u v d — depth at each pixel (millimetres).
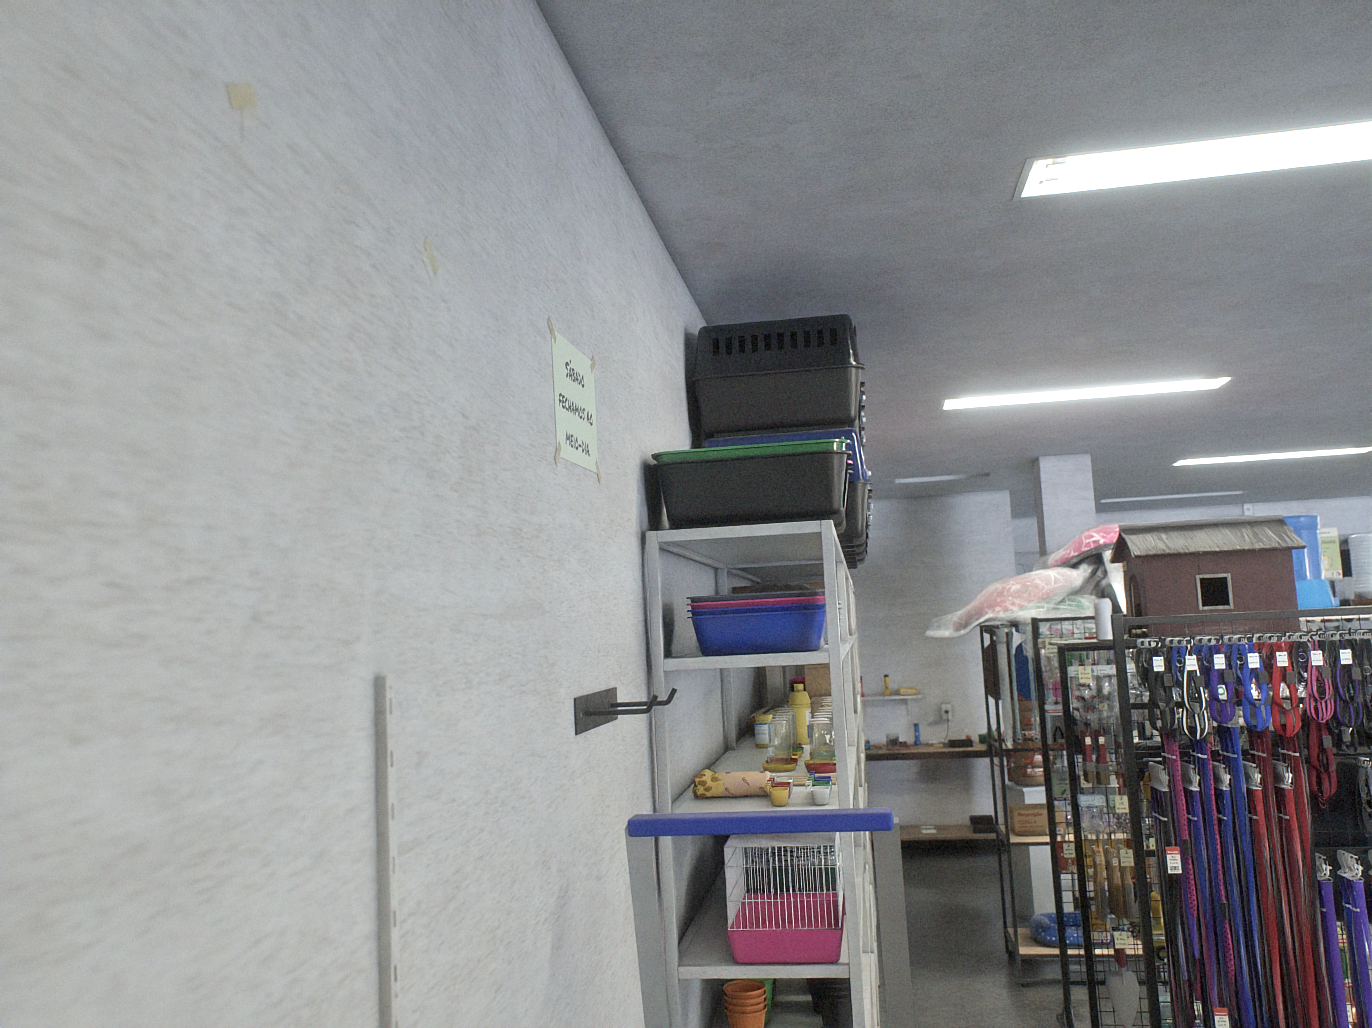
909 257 3437
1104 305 4100
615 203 2545
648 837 1825
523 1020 1544
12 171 696
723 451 2604
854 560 4408
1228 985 3493
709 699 3518
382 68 1273
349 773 1079
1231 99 2495
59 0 751
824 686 4556
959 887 8375
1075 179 2963
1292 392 6013
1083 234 3318
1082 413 6305
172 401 838
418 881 1224
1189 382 5704
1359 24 2210
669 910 2495
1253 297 4107
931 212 3069
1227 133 2671
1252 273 3808
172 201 857
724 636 2589
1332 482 10738
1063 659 4758
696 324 3791
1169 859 3488
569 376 2015
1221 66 2341
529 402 1759
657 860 2534
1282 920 3468
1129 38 2203
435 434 1355
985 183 2886
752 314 3968
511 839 1539
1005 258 3498
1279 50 2290
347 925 1057
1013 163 2770
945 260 3485
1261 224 3323
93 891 725
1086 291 3908
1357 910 3476
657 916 1853
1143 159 2882
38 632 690
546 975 1659
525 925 1577
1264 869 3485
